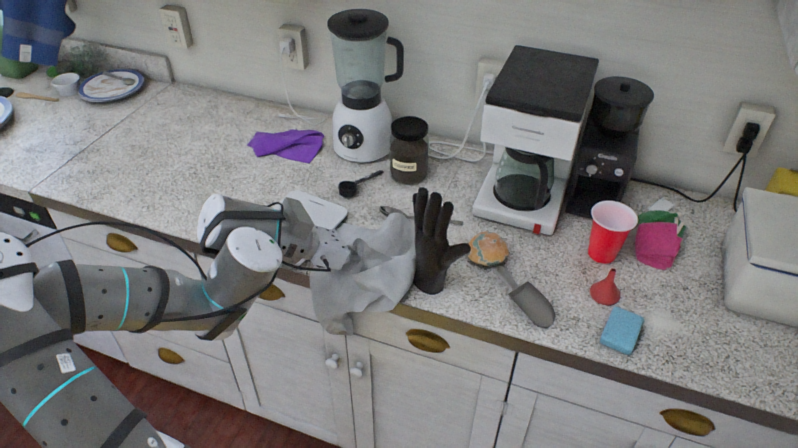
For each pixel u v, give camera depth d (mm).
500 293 1237
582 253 1323
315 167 1570
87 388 713
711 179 1454
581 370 1141
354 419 1679
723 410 1065
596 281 1260
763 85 1270
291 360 1611
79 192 1499
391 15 1495
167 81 1918
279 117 1756
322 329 1436
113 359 2202
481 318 1188
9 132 1709
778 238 1129
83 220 1533
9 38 1603
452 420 1498
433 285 1214
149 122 1742
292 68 1719
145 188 1509
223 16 1692
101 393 720
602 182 1437
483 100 1481
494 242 1273
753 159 1382
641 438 1243
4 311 715
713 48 1261
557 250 1331
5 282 725
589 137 1315
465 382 1353
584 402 1237
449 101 1593
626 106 1222
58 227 1609
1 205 1645
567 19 1338
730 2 1193
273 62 1731
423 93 1607
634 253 1322
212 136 1684
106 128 1720
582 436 1332
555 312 1198
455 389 1402
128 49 1909
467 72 1518
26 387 689
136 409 743
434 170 1556
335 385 1592
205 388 1937
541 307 1195
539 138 1205
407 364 1395
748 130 1283
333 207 1420
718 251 1325
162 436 747
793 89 1252
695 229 1379
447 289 1247
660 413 1166
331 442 1838
